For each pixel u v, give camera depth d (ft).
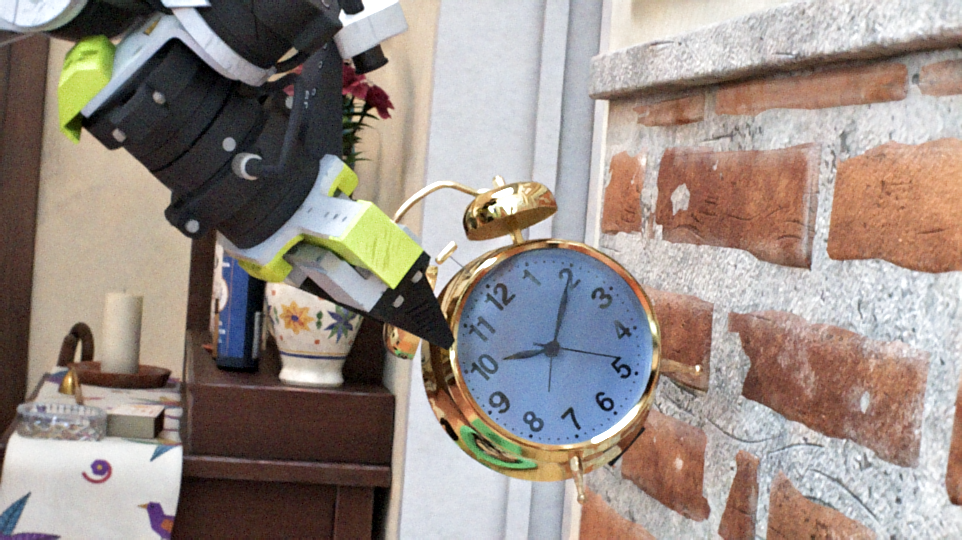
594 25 7.356
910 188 2.401
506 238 7.338
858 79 2.623
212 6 2.555
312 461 7.635
